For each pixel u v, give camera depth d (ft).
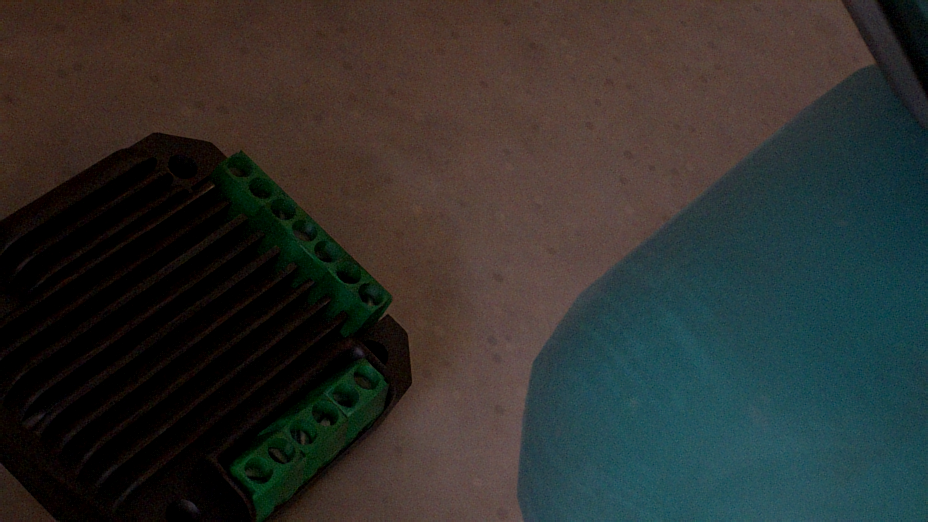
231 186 0.588
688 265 0.167
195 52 0.677
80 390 0.514
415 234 0.669
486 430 0.626
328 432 0.541
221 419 0.530
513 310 0.667
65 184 0.561
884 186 0.168
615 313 0.169
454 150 0.706
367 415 0.562
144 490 0.516
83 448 0.517
